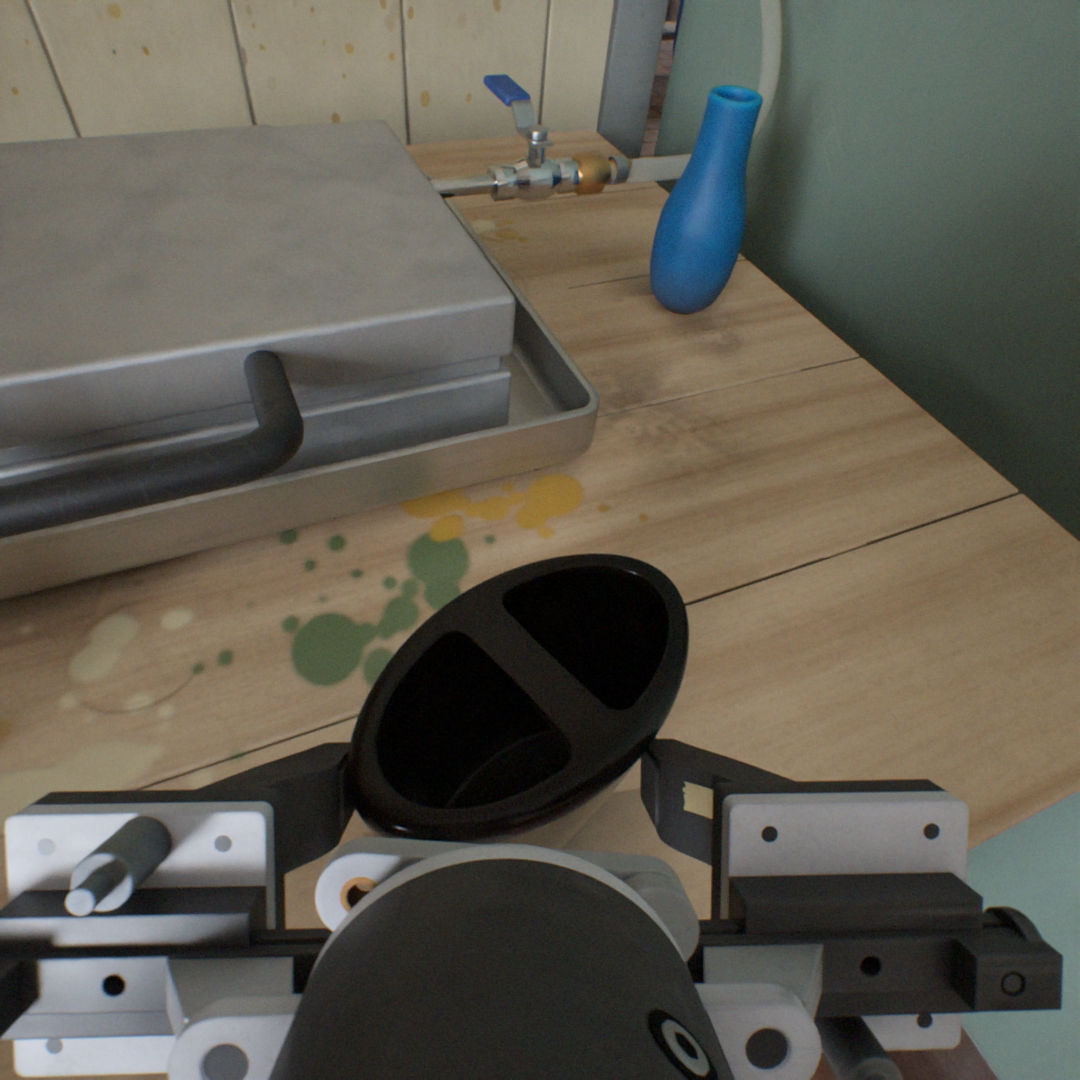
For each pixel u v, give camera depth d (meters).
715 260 0.462
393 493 0.339
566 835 0.207
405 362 0.327
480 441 0.336
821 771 0.289
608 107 0.781
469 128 0.750
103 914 0.108
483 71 0.713
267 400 0.259
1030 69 0.444
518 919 0.078
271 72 0.643
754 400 0.451
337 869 0.099
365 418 0.342
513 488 0.383
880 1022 0.123
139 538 0.297
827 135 0.597
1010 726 0.309
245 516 0.312
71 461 0.297
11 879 0.115
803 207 0.641
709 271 0.467
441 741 0.243
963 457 0.429
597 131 0.805
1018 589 0.362
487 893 0.083
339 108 0.687
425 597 0.330
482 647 0.193
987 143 0.479
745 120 0.409
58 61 0.580
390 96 0.697
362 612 0.323
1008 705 0.316
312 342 0.300
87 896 0.098
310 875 0.249
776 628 0.335
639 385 0.452
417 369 0.333
